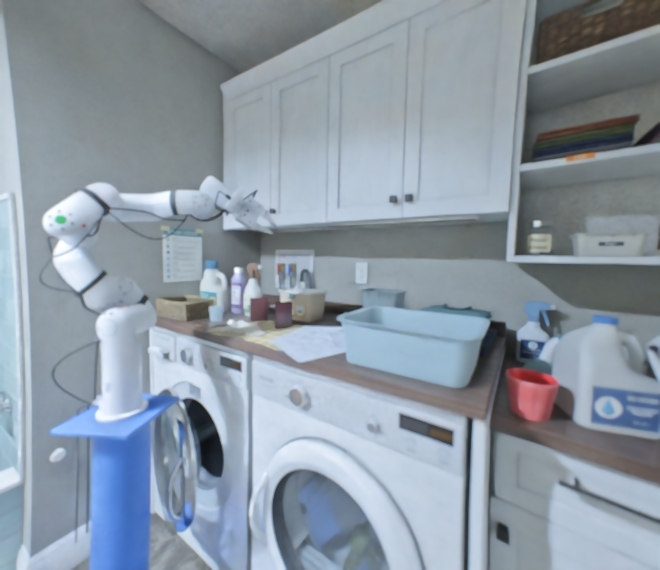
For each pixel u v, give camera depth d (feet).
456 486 2.194
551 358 3.105
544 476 2.310
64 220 2.579
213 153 5.585
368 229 5.175
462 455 2.146
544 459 2.281
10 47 3.472
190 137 5.196
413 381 2.387
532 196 3.804
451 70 3.348
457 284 4.395
